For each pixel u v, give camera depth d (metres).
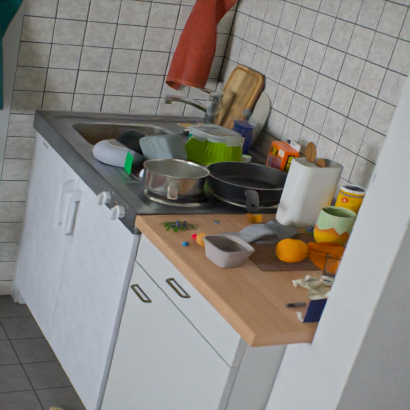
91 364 2.493
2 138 2.980
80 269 2.574
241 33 3.025
